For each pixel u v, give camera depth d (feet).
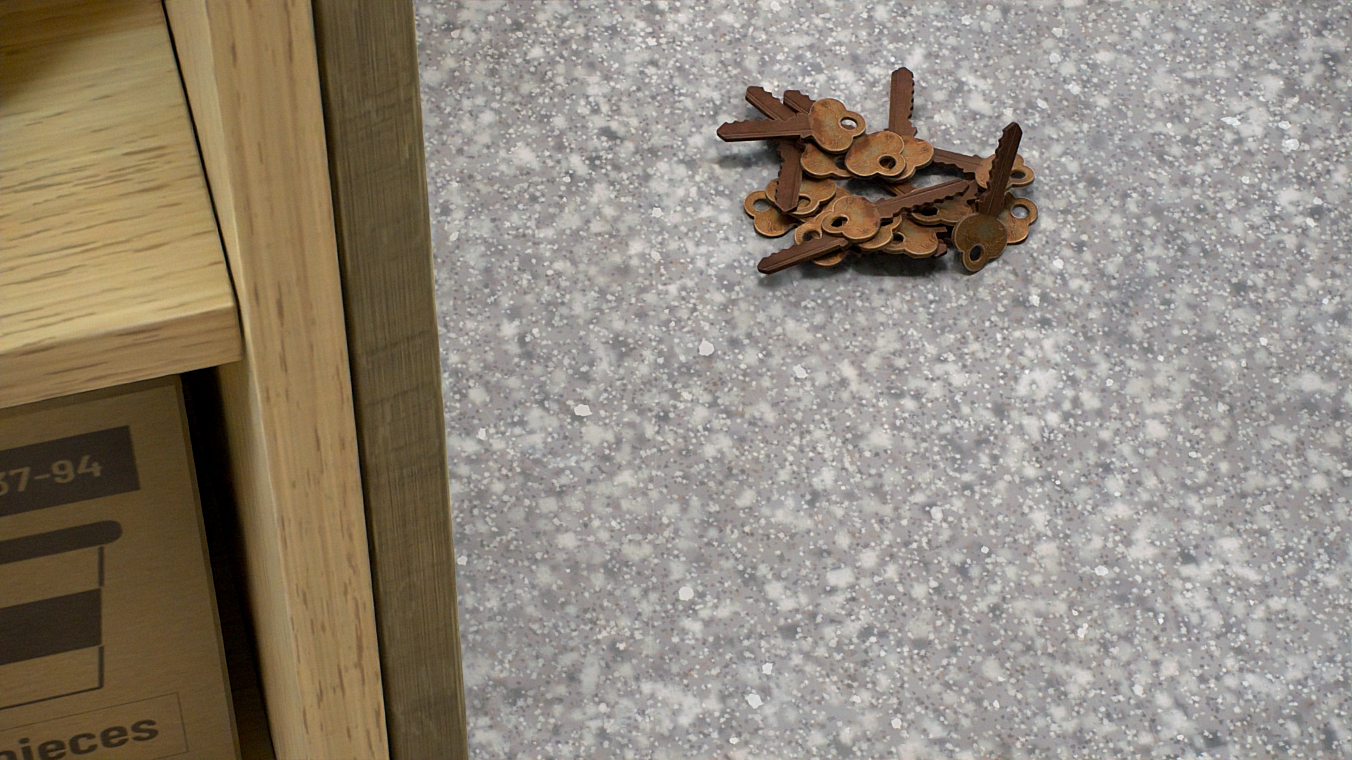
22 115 2.862
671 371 4.559
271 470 2.860
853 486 4.466
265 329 2.727
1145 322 4.604
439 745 3.229
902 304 4.618
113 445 3.345
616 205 4.702
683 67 4.829
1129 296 4.626
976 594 4.382
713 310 4.611
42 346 2.745
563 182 4.722
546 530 4.429
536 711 4.291
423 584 3.036
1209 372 4.563
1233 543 4.424
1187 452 4.497
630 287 4.630
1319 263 4.656
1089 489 4.466
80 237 2.797
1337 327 4.601
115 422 3.320
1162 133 4.771
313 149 2.590
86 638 3.562
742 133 4.699
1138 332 4.596
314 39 2.510
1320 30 4.867
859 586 4.388
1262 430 4.515
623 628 4.354
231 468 3.489
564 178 4.726
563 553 4.411
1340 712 4.297
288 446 2.842
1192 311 4.614
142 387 3.295
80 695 3.631
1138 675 4.322
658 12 4.880
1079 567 4.404
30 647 3.552
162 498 3.422
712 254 4.660
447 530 2.990
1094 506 4.452
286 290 2.699
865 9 4.885
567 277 4.639
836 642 4.345
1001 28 4.868
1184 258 4.660
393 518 2.956
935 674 4.321
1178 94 4.807
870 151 4.709
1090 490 4.465
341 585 3.000
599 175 4.729
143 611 3.551
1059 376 4.558
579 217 4.691
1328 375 4.561
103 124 2.858
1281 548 4.421
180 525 3.460
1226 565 4.407
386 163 2.627
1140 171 4.736
